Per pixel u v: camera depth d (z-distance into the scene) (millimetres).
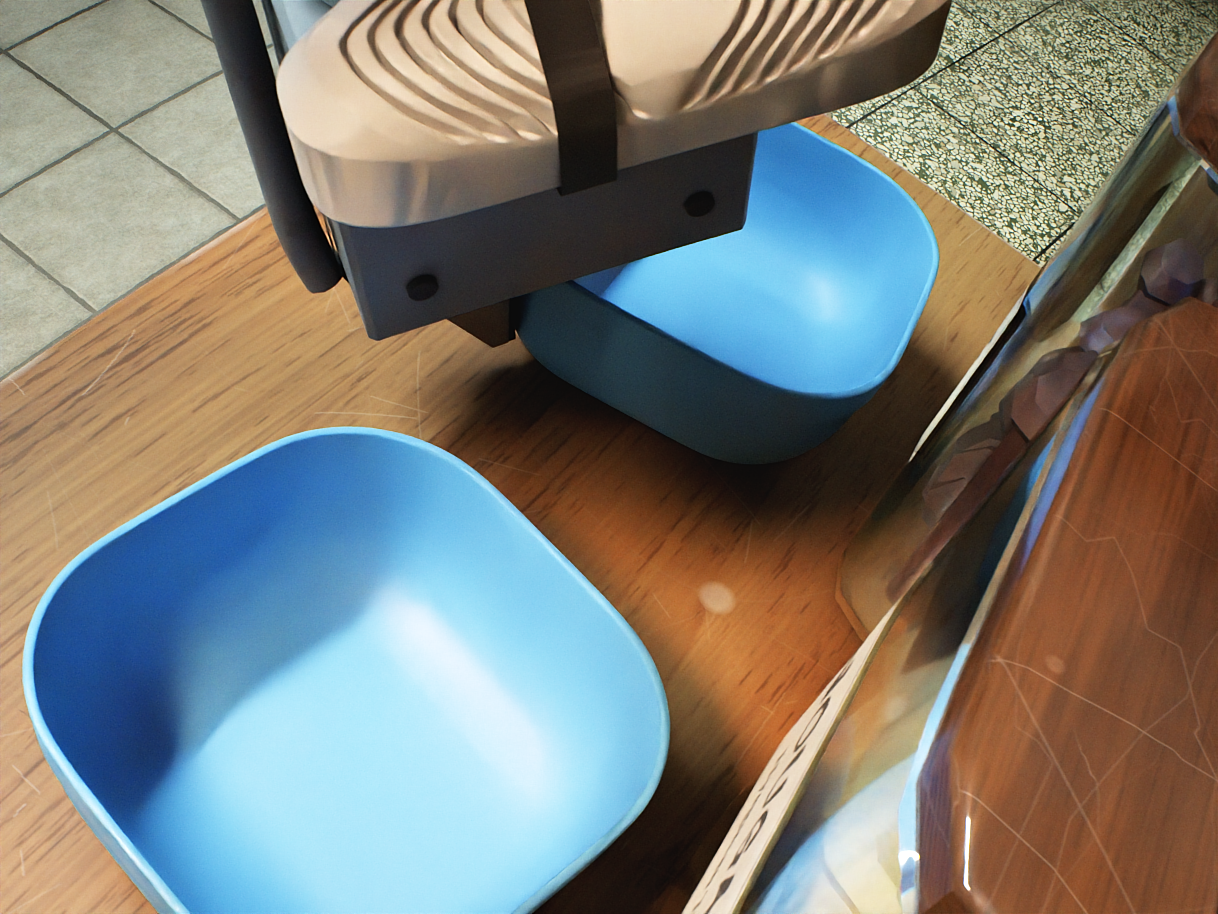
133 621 269
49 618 240
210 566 278
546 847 279
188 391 324
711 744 314
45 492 301
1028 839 127
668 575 334
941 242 428
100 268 1362
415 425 336
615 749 277
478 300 278
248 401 327
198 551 272
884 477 369
